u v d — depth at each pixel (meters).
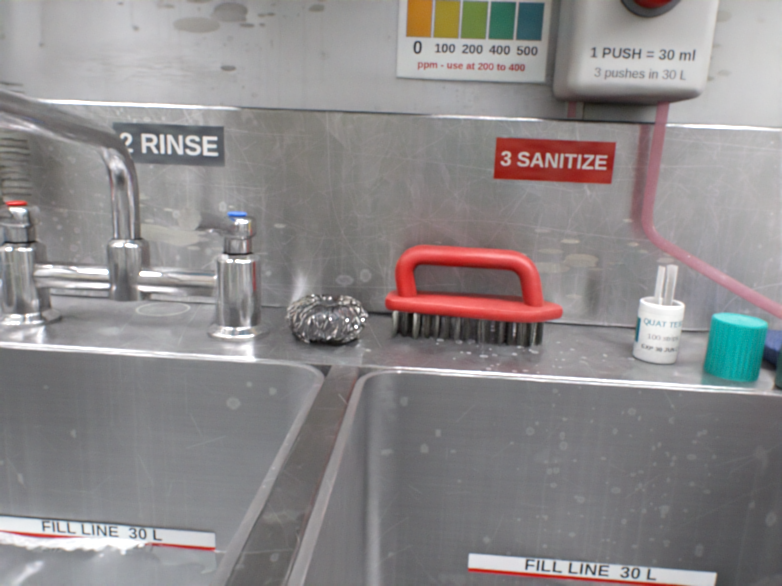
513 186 0.596
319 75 0.614
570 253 0.607
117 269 0.525
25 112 0.377
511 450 0.480
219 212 0.622
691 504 0.479
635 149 0.581
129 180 0.516
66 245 0.641
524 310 0.529
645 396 0.463
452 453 0.484
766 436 0.464
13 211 0.522
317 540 0.267
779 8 0.572
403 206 0.608
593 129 0.579
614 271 0.608
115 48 0.622
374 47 0.605
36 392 0.498
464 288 0.622
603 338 0.580
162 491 0.509
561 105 0.605
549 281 0.615
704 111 0.597
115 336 0.525
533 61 0.595
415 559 0.506
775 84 0.587
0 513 0.524
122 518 0.517
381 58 0.607
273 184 0.612
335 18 0.601
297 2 0.600
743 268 0.599
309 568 0.250
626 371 0.490
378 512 0.493
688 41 0.507
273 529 0.268
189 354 0.489
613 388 0.464
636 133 0.578
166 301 0.649
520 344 0.550
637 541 0.489
